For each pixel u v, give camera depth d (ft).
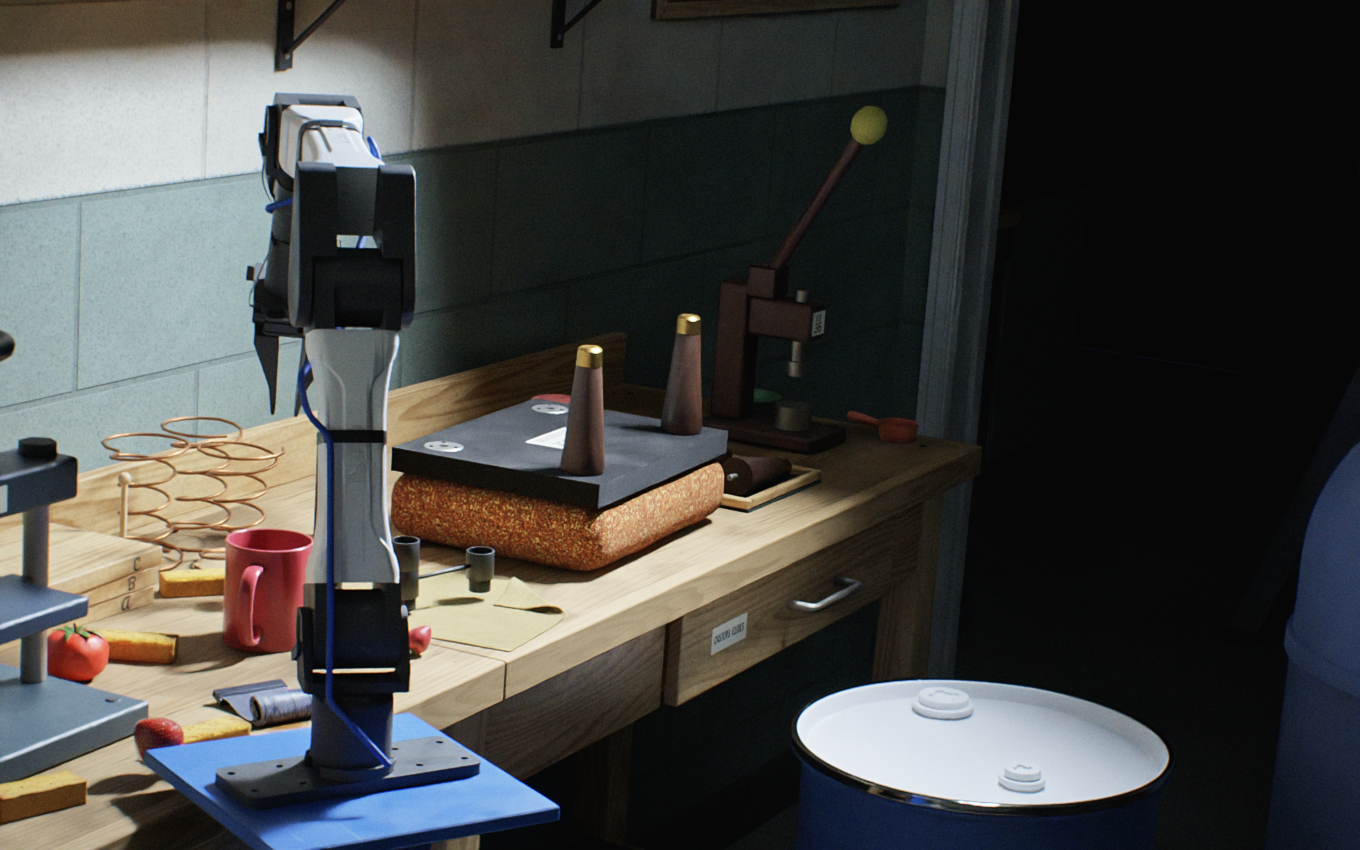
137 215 9.305
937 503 11.598
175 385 9.652
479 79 11.120
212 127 9.595
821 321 11.329
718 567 9.470
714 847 14.390
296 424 10.155
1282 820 10.434
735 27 13.110
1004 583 20.145
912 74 15.155
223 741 7.045
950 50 15.114
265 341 7.657
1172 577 20.654
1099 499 22.979
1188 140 28.892
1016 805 8.780
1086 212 23.501
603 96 12.066
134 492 9.353
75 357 9.138
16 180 8.731
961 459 11.439
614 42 12.073
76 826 6.685
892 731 9.546
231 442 9.053
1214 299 29.046
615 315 12.508
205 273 9.699
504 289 11.579
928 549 11.594
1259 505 23.180
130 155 9.218
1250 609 18.950
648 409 11.893
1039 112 22.481
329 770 6.730
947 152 15.222
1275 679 18.253
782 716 15.029
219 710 7.603
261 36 9.761
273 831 6.459
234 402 9.984
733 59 13.148
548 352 11.806
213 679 7.864
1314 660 10.147
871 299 15.168
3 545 8.437
